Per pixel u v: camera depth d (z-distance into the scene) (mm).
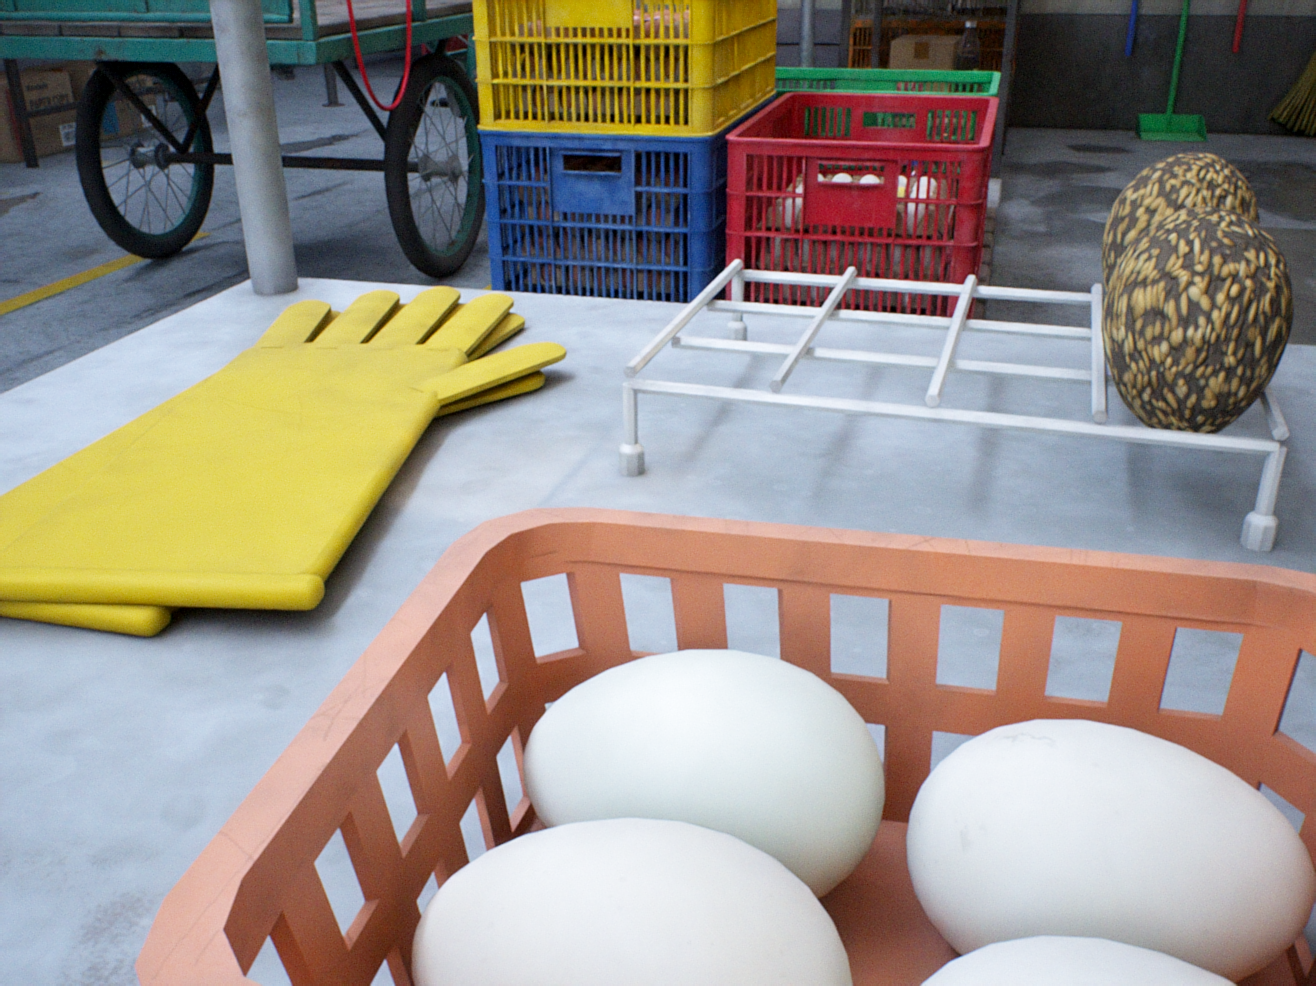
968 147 1935
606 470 410
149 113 2889
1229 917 180
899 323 456
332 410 427
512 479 404
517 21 2053
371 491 368
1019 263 3027
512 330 538
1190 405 352
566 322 561
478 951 166
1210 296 337
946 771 201
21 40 2316
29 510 372
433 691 293
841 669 300
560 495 392
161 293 2856
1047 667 227
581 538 238
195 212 3234
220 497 363
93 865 240
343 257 3146
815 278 508
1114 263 439
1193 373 345
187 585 314
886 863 233
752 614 324
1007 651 228
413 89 2667
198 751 273
